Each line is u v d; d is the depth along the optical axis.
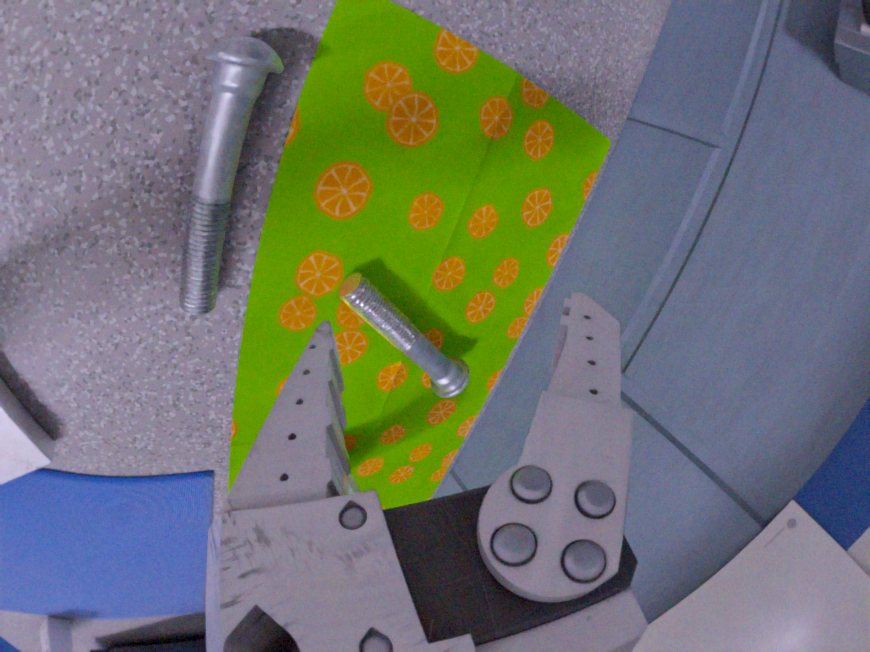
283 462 0.070
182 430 0.220
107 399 0.179
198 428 0.227
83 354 0.159
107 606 0.261
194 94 0.132
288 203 0.185
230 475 0.262
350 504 0.058
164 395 0.201
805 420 0.171
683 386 0.244
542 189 0.270
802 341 0.177
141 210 0.146
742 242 0.210
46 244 0.123
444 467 0.420
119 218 0.141
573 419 0.063
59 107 0.098
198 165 0.137
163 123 0.131
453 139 0.212
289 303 0.217
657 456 0.255
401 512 0.059
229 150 0.137
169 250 0.164
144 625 0.314
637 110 0.272
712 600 0.195
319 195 0.192
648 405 0.268
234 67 0.115
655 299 0.268
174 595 0.307
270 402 0.247
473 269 0.278
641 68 0.250
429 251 0.249
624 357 0.287
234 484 0.065
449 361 0.289
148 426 0.204
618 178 0.287
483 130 0.218
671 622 0.215
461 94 0.198
